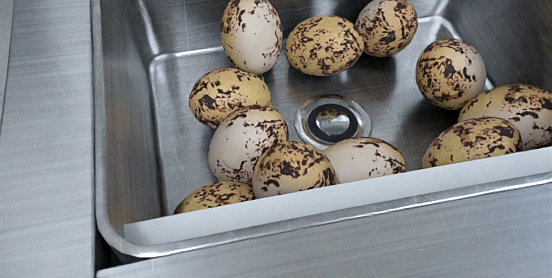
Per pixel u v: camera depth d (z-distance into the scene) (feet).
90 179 0.861
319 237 0.801
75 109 0.954
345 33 1.676
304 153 1.226
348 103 1.772
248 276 0.760
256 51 1.695
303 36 1.720
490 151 1.364
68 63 1.027
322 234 0.804
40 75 1.005
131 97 1.331
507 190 0.864
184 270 0.765
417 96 1.802
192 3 1.754
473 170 1.019
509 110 1.480
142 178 1.251
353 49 1.689
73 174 0.867
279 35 1.731
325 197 0.975
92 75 1.012
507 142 1.372
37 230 0.803
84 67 1.021
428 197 0.850
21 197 0.838
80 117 0.943
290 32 1.953
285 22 1.909
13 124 0.930
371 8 1.743
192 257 0.777
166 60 1.893
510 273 0.773
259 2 1.677
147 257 0.783
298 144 1.264
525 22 1.632
